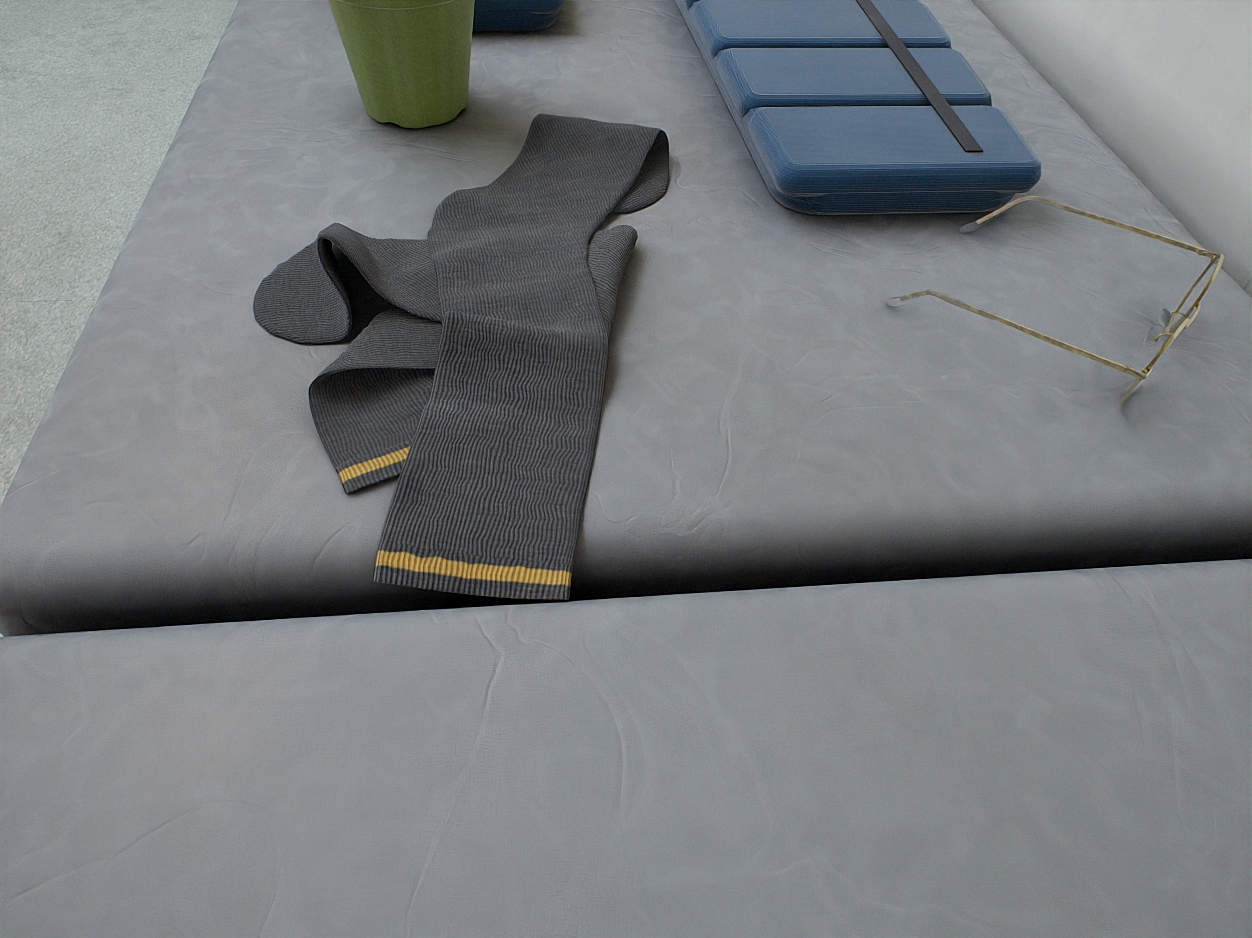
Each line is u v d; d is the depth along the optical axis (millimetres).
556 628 355
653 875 292
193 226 530
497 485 401
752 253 534
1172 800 316
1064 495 417
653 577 401
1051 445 437
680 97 667
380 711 327
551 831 300
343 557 381
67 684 330
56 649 340
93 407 427
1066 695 343
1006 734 331
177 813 299
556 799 307
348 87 657
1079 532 416
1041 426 446
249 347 459
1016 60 745
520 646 348
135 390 435
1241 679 351
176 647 343
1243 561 398
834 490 412
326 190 561
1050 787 317
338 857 291
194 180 564
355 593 387
